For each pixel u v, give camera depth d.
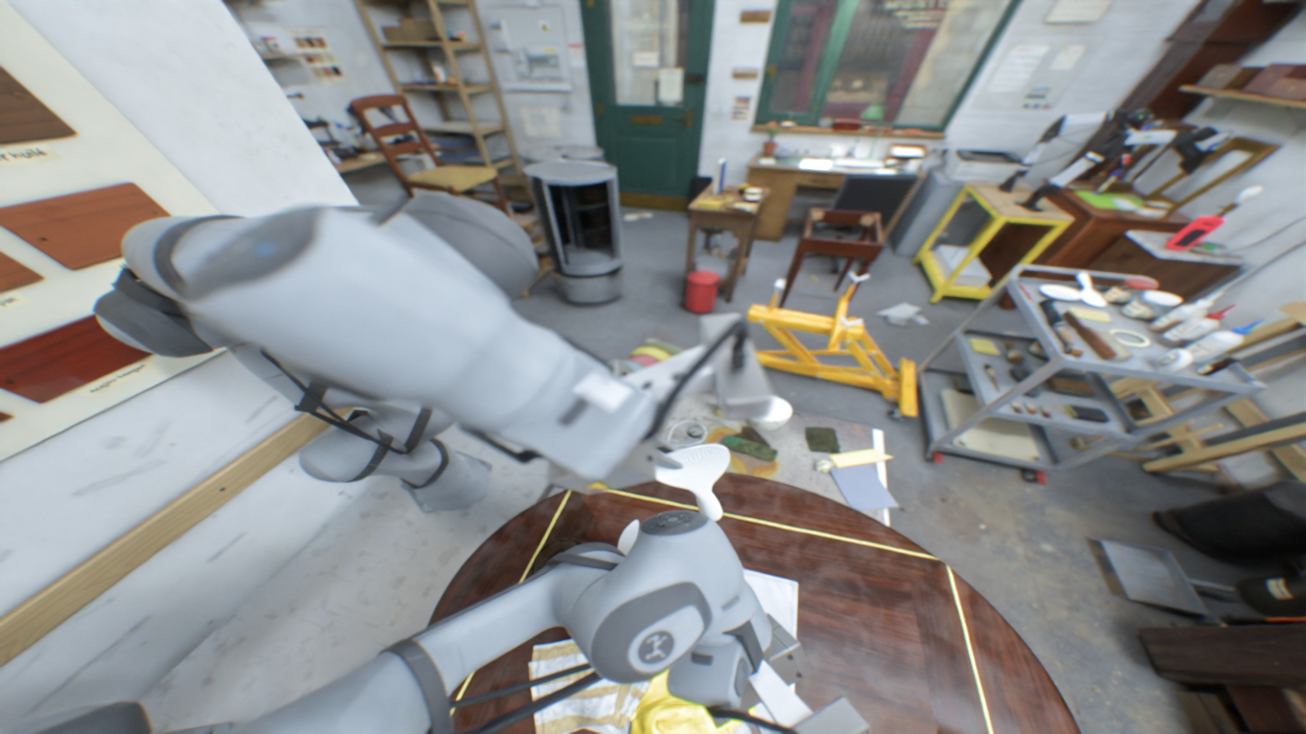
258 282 0.132
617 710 0.537
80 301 0.497
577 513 0.777
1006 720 0.539
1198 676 1.048
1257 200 1.836
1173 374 1.108
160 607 0.688
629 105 3.494
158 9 0.488
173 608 0.707
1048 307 1.342
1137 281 1.351
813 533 0.744
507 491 0.924
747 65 3.026
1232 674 0.947
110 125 0.476
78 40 0.444
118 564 0.605
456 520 0.868
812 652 0.599
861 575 0.686
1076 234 2.205
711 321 0.250
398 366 0.162
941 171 3.091
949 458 1.730
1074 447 1.764
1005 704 0.552
